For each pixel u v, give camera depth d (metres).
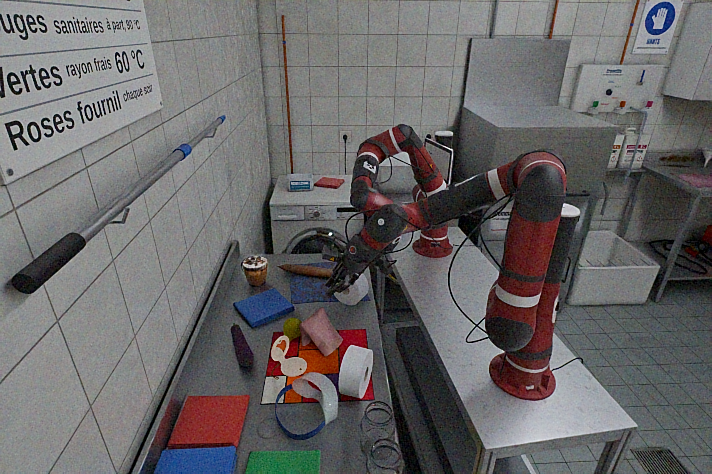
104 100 0.833
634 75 2.943
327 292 1.271
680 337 2.791
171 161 1.084
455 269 2.011
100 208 0.825
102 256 0.829
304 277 1.747
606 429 1.212
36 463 0.636
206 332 1.387
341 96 2.949
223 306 1.563
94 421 0.792
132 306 0.950
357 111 3.002
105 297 0.838
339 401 1.168
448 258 2.107
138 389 0.971
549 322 1.246
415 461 1.978
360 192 1.356
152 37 1.084
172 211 1.199
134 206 0.968
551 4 2.762
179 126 1.266
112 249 0.868
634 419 2.201
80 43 0.756
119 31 0.898
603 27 2.842
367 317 1.510
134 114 0.960
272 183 3.208
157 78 1.092
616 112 3.021
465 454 1.738
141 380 0.987
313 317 1.346
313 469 0.969
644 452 2.026
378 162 1.619
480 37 2.828
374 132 3.076
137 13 0.984
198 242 1.427
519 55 2.849
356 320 1.494
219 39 1.749
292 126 3.024
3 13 0.578
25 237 0.622
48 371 0.667
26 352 0.620
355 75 2.892
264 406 1.153
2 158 0.572
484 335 1.580
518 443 1.169
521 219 0.955
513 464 1.700
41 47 0.653
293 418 1.118
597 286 3.030
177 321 1.222
